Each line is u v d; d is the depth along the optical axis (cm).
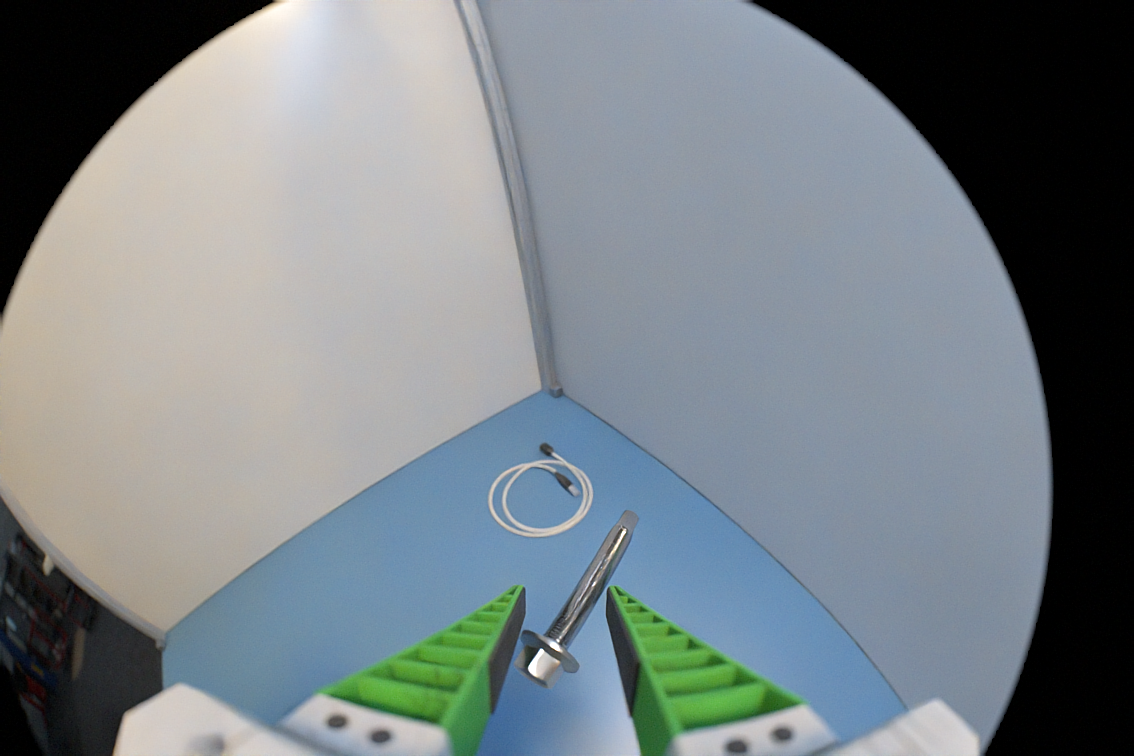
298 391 36.1
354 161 21.8
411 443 51.2
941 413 8.1
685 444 37.4
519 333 49.3
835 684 19.6
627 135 17.1
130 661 102.0
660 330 31.1
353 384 40.2
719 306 23.1
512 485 45.9
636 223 24.4
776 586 29.1
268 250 23.5
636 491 41.4
